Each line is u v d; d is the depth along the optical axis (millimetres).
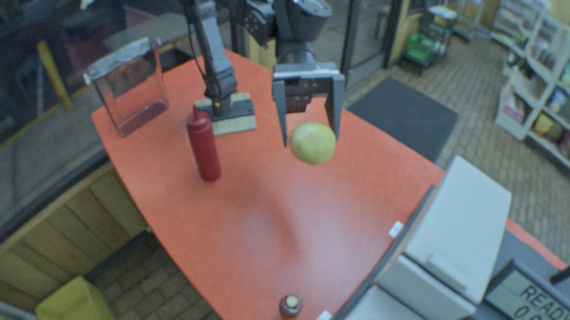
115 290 1179
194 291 1251
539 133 2014
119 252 1286
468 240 273
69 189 914
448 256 261
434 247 270
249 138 732
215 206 582
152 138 724
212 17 586
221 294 448
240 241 528
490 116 2462
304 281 474
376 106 2385
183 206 577
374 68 2750
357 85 2630
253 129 753
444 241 275
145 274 1280
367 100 2443
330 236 542
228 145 712
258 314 426
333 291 460
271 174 650
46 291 915
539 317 205
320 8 378
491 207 305
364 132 765
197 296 1233
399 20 2463
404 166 679
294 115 805
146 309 1139
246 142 721
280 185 629
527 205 1626
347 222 565
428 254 264
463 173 349
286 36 411
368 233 546
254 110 784
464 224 289
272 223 560
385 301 308
